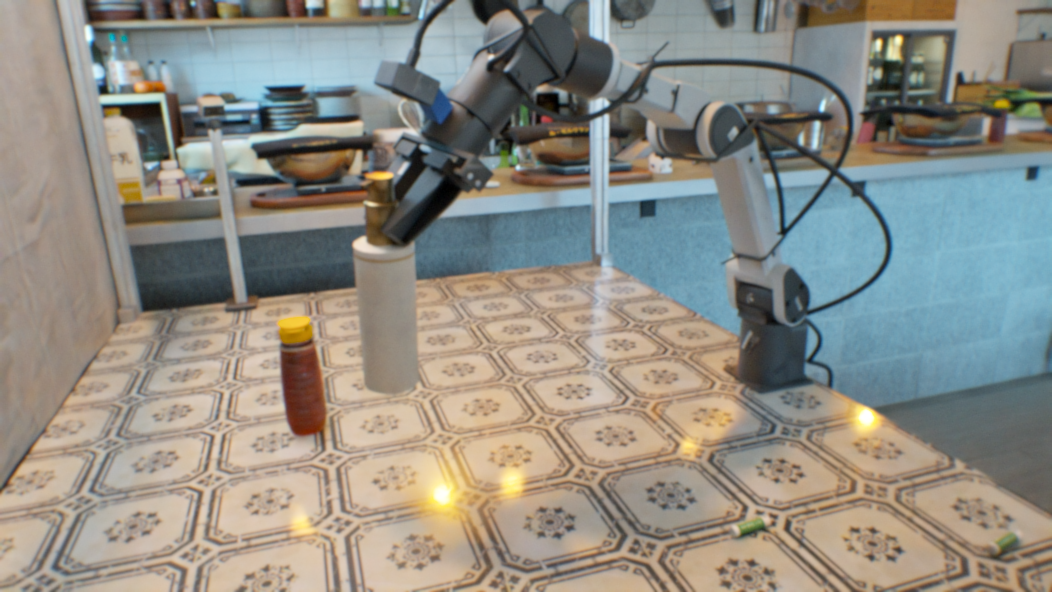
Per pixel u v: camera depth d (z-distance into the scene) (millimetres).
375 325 643
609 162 1900
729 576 606
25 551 671
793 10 4221
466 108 619
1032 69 4511
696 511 698
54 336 993
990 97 2889
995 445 2393
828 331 2522
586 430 865
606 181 1563
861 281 2501
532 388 986
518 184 1855
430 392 985
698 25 4319
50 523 714
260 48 3667
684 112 747
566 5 4056
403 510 717
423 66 3927
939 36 4096
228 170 3249
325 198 1641
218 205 1556
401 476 779
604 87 685
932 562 612
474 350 1131
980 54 4608
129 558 657
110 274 1314
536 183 1811
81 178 1209
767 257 889
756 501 710
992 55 4638
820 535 654
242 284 1374
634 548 647
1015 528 651
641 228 2192
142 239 1489
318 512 719
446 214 1663
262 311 1363
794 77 4557
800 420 869
